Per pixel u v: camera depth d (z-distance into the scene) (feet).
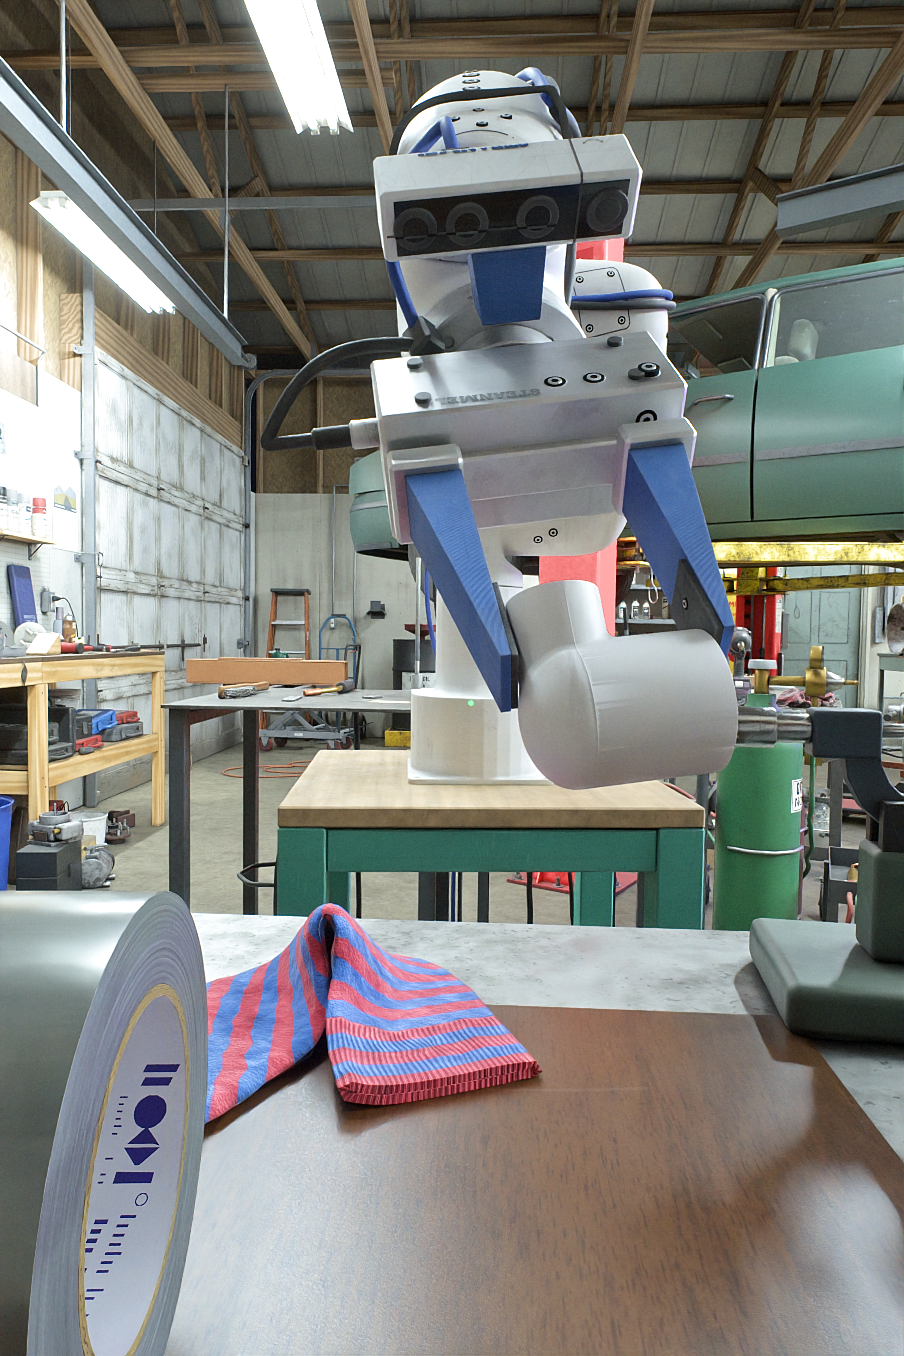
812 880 12.432
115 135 18.742
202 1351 0.613
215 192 18.160
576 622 0.771
